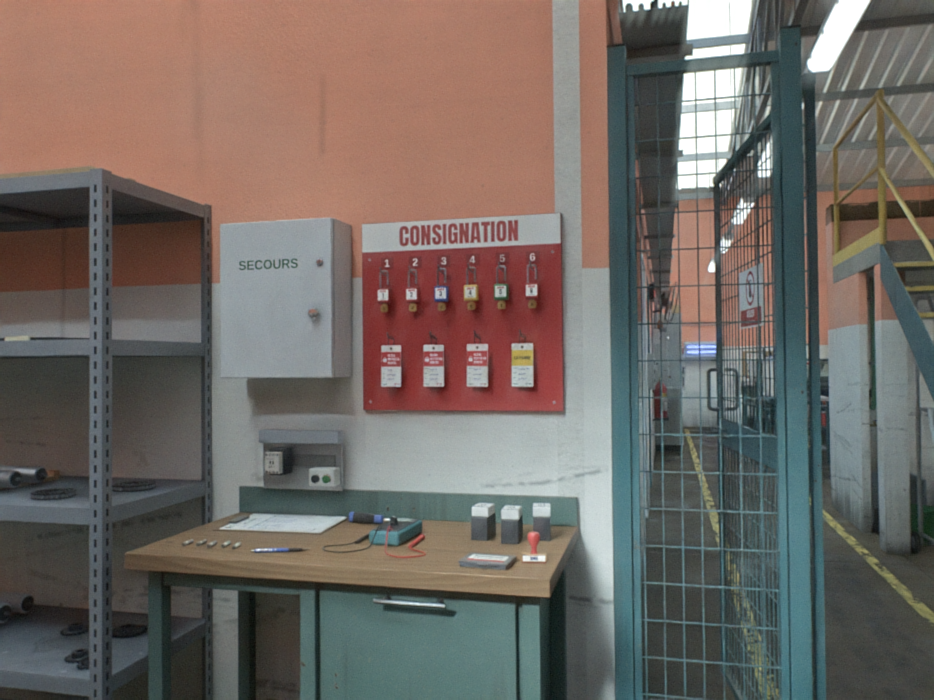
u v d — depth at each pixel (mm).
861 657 3475
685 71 2093
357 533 2098
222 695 2447
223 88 2483
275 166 2432
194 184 2503
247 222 2285
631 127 2119
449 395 2255
